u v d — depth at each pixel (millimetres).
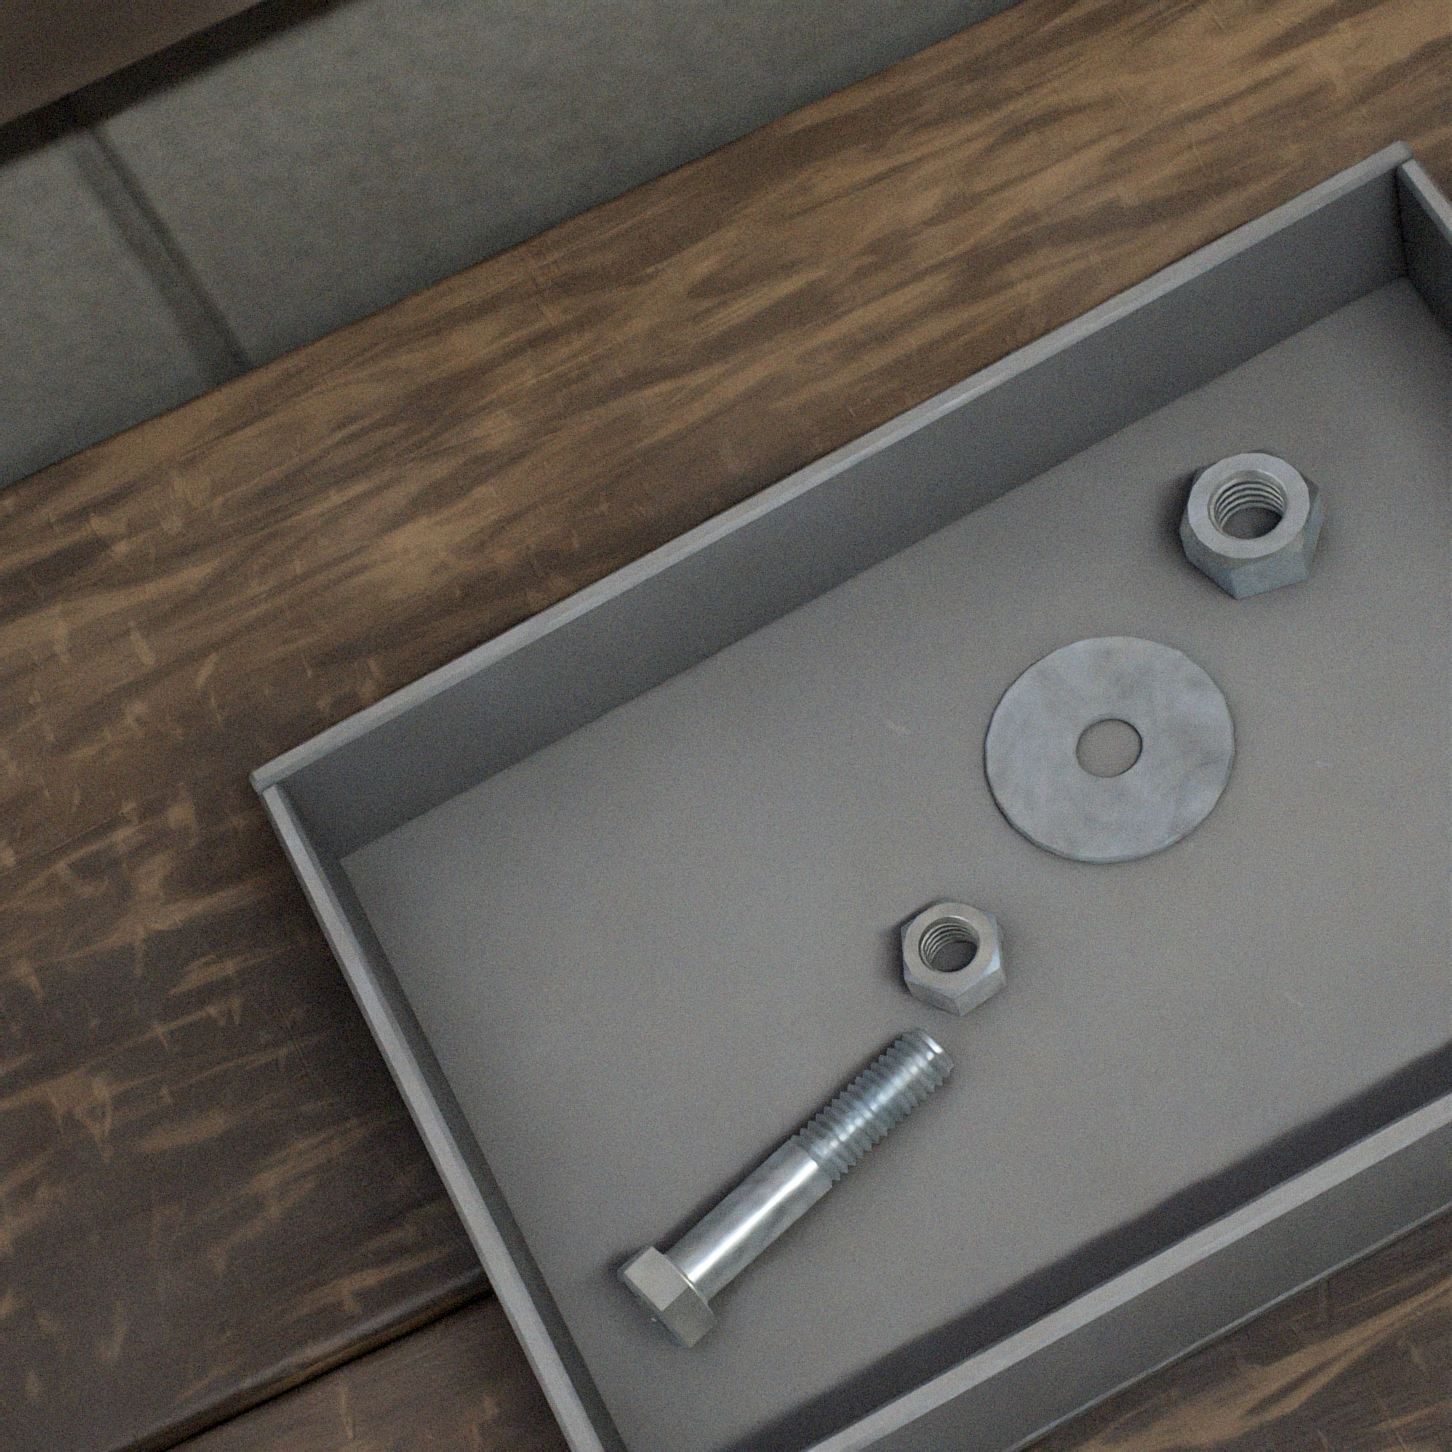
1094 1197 547
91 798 620
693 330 635
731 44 640
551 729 596
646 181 661
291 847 567
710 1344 550
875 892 577
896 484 585
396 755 582
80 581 640
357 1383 564
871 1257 551
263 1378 569
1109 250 624
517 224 657
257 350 658
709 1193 561
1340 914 559
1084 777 576
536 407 635
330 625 625
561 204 658
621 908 585
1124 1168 548
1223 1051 553
